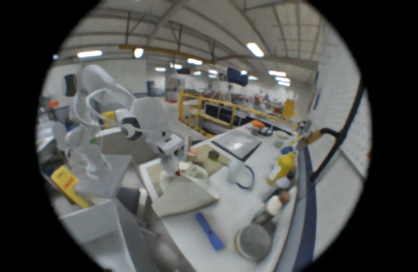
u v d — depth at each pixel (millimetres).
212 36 4276
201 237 239
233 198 390
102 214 276
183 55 4186
